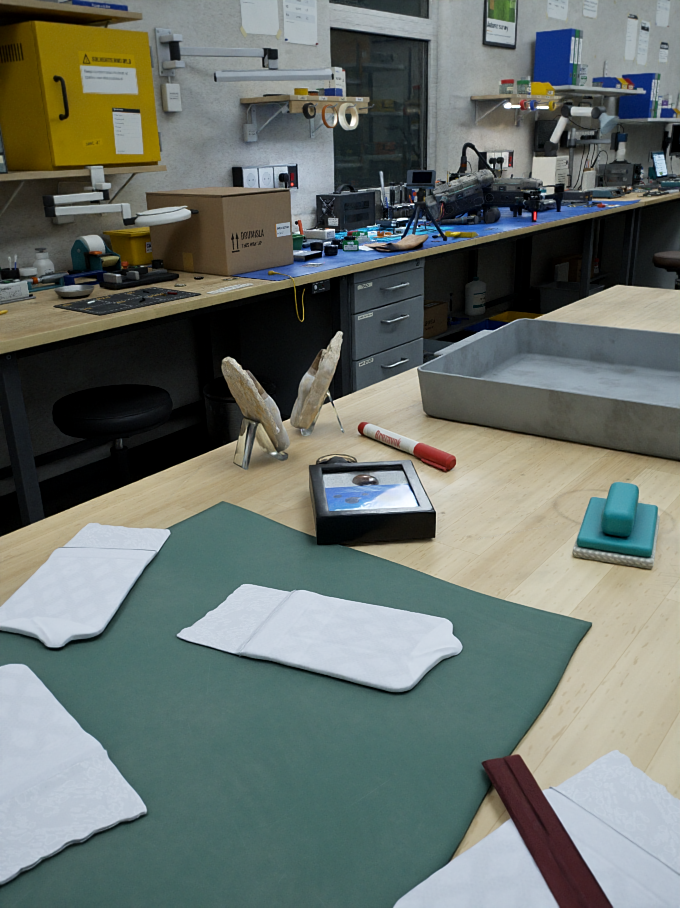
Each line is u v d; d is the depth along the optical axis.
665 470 0.743
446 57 4.248
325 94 3.289
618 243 5.800
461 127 4.455
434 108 4.347
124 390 2.447
